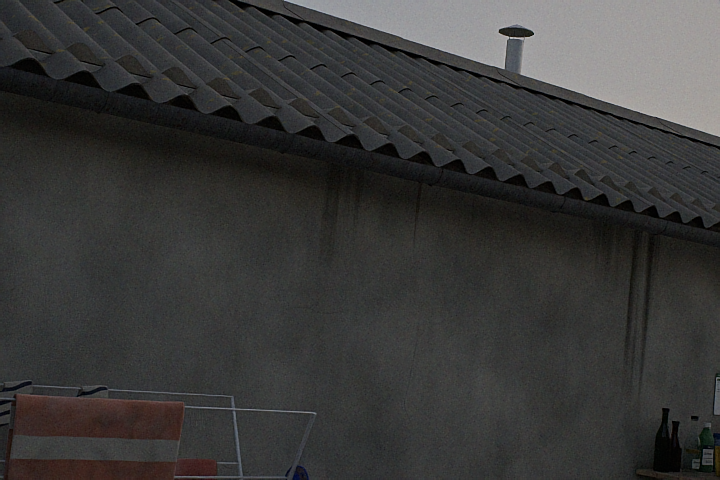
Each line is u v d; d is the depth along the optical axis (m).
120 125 3.848
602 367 5.367
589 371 5.310
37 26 3.902
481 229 4.884
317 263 4.351
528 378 5.060
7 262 3.608
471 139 5.232
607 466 5.388
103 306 3.809
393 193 4.583
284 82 4.646
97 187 3.796
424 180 4.394
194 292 4.022
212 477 3.454
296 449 4.290
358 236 4.473
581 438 5.275
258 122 3.989
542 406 5.115
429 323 4.700
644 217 5.163
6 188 3.606
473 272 4.854
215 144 4.075
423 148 4.649
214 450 4.071
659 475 5.407
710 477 5.443
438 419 4.730
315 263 4.345
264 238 4.203
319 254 4.357
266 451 4.207
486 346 4.901
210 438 4.061
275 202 4.233
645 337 5.563
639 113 8.750
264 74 4.711
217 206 4.080
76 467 3.070
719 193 6.673
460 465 4.806
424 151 4.443
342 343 4.424
